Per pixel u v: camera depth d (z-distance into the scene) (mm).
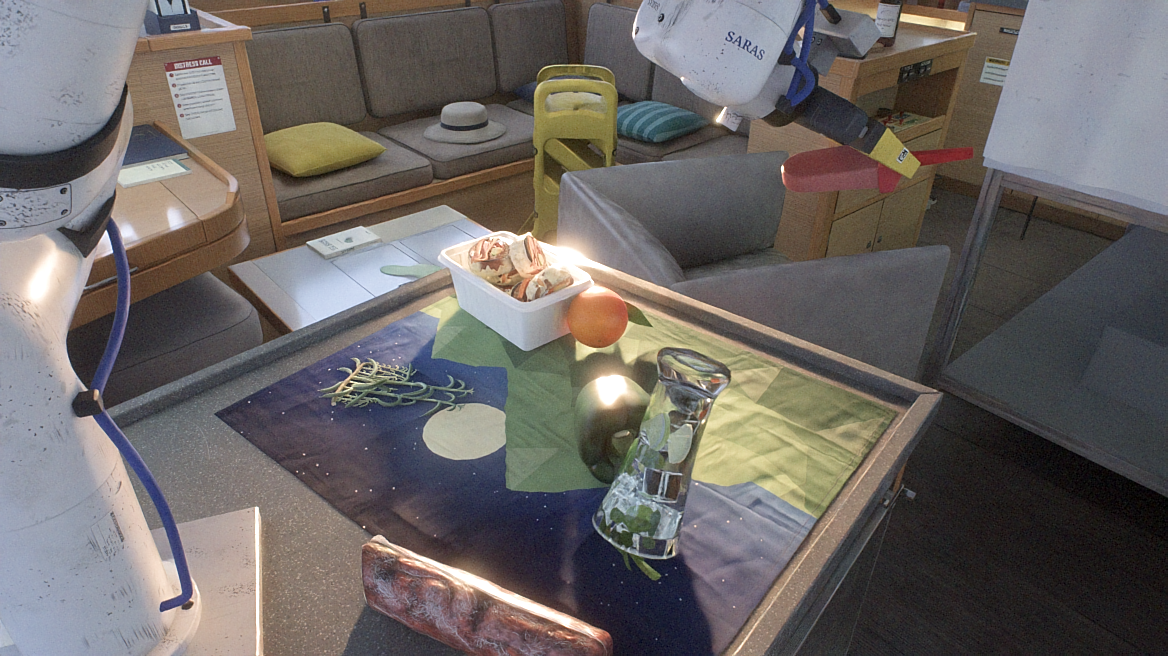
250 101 2220
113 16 349
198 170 1811
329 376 863
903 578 1782
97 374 451
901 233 2918
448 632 540
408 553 584
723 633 584
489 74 3521
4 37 327
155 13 2040
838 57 2255
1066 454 2171
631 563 640
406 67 3240
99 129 377
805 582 609
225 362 859
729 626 589
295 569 630
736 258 2147
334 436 774
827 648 805
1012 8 3412
